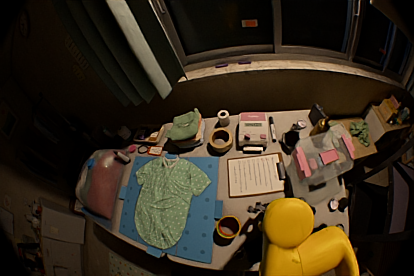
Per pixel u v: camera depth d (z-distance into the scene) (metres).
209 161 0.549
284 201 0.137
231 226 0.389
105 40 0.302
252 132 0.512
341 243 0.063
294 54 0.541
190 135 0.546
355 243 0.374
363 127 0.547
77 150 1.221
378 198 0.384
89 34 0.266
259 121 0.516
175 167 0.567
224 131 0.575
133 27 0.311
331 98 0.652
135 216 0.469
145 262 0.841
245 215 0.400
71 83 0.634
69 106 0.867
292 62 0.563
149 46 0.412
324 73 0.497
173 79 0.605
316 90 0.635
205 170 0.530
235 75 0.626
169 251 0.363
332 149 0.317
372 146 0.491
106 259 0.836
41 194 0.707
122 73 0.485
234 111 0.895
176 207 0.463
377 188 0.440
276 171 0.453
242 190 0.450
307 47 0.489
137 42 0.355
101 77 0.472
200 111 0.920
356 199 0.538
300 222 0.109
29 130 0.653
